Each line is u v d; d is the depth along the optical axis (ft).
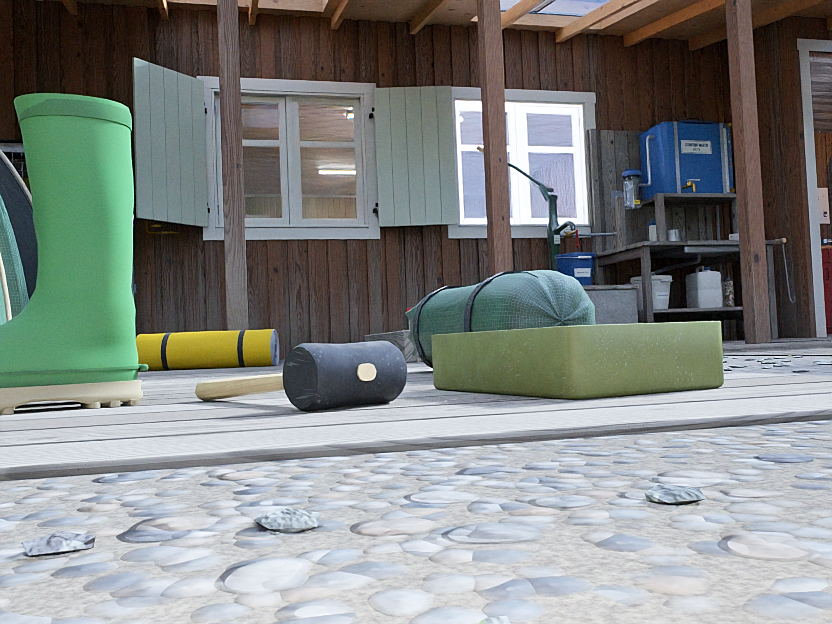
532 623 0.578
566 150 20.411
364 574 0.721
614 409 2.018
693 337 2.572
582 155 20.405
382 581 0.697
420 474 1.265
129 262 3.036
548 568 0.716
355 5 17.766
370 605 0.634
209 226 17.887
